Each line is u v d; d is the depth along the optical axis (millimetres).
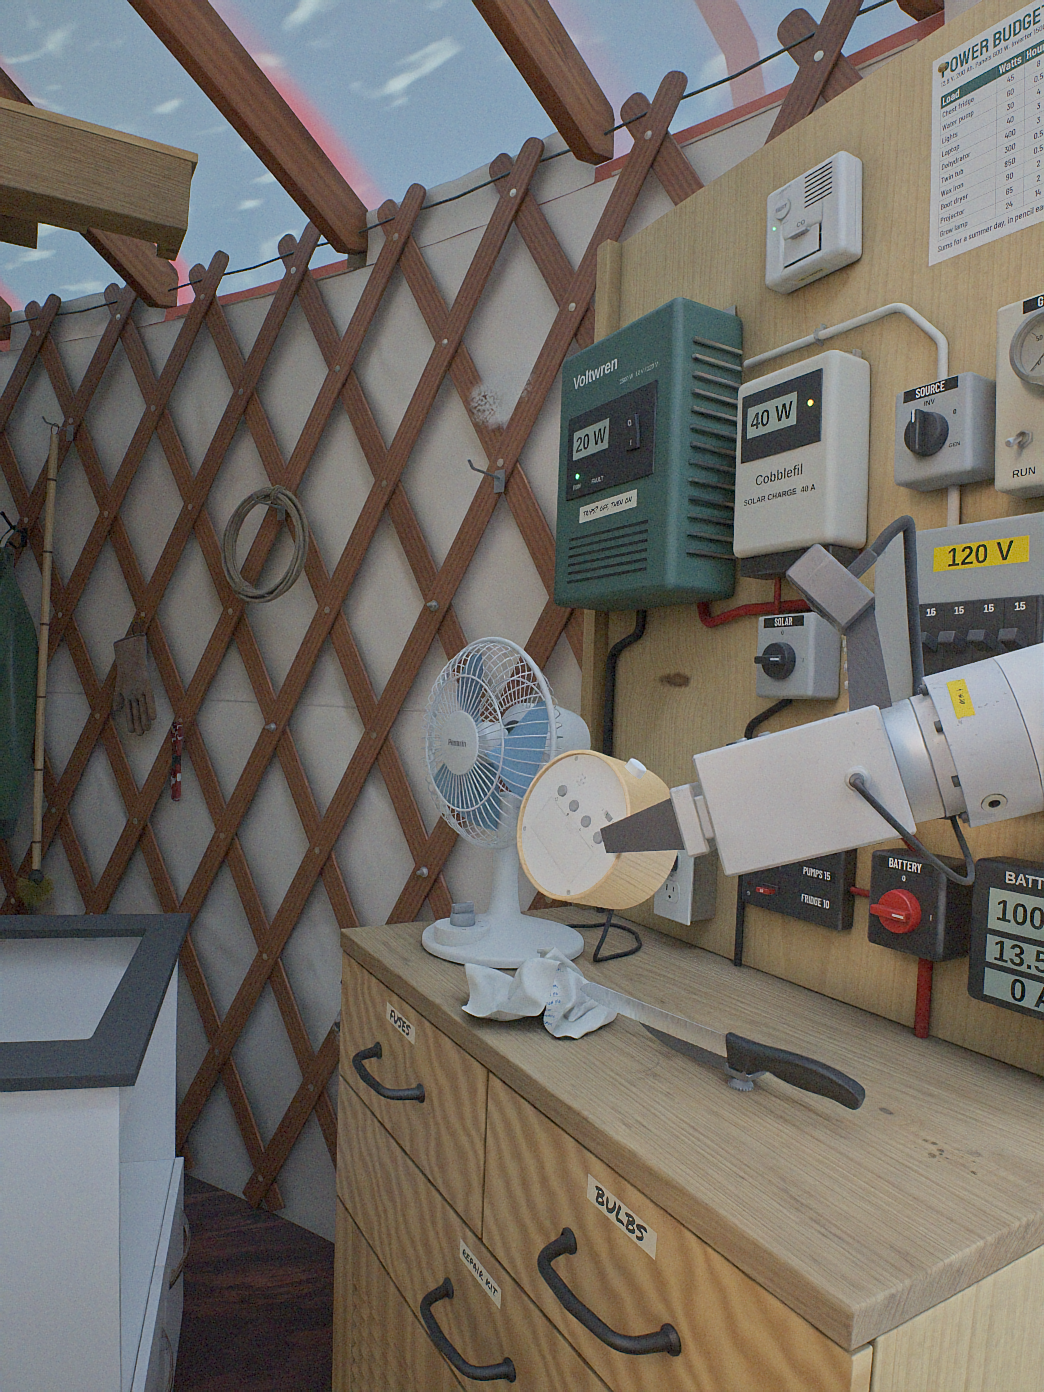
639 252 1313
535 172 1633
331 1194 1897
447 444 1753
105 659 2275
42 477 2318
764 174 1087
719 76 1385
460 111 1600
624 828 461
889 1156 615
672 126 1465
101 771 2272
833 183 942
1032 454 733
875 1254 499
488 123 1610
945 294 862
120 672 2158
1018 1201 555
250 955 2035
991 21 815
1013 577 721
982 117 825
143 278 2091
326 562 1938
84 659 2265
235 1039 2008
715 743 1140
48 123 1502
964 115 842
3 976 1479
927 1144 633
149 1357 1070
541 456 1612
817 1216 538
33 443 2385
